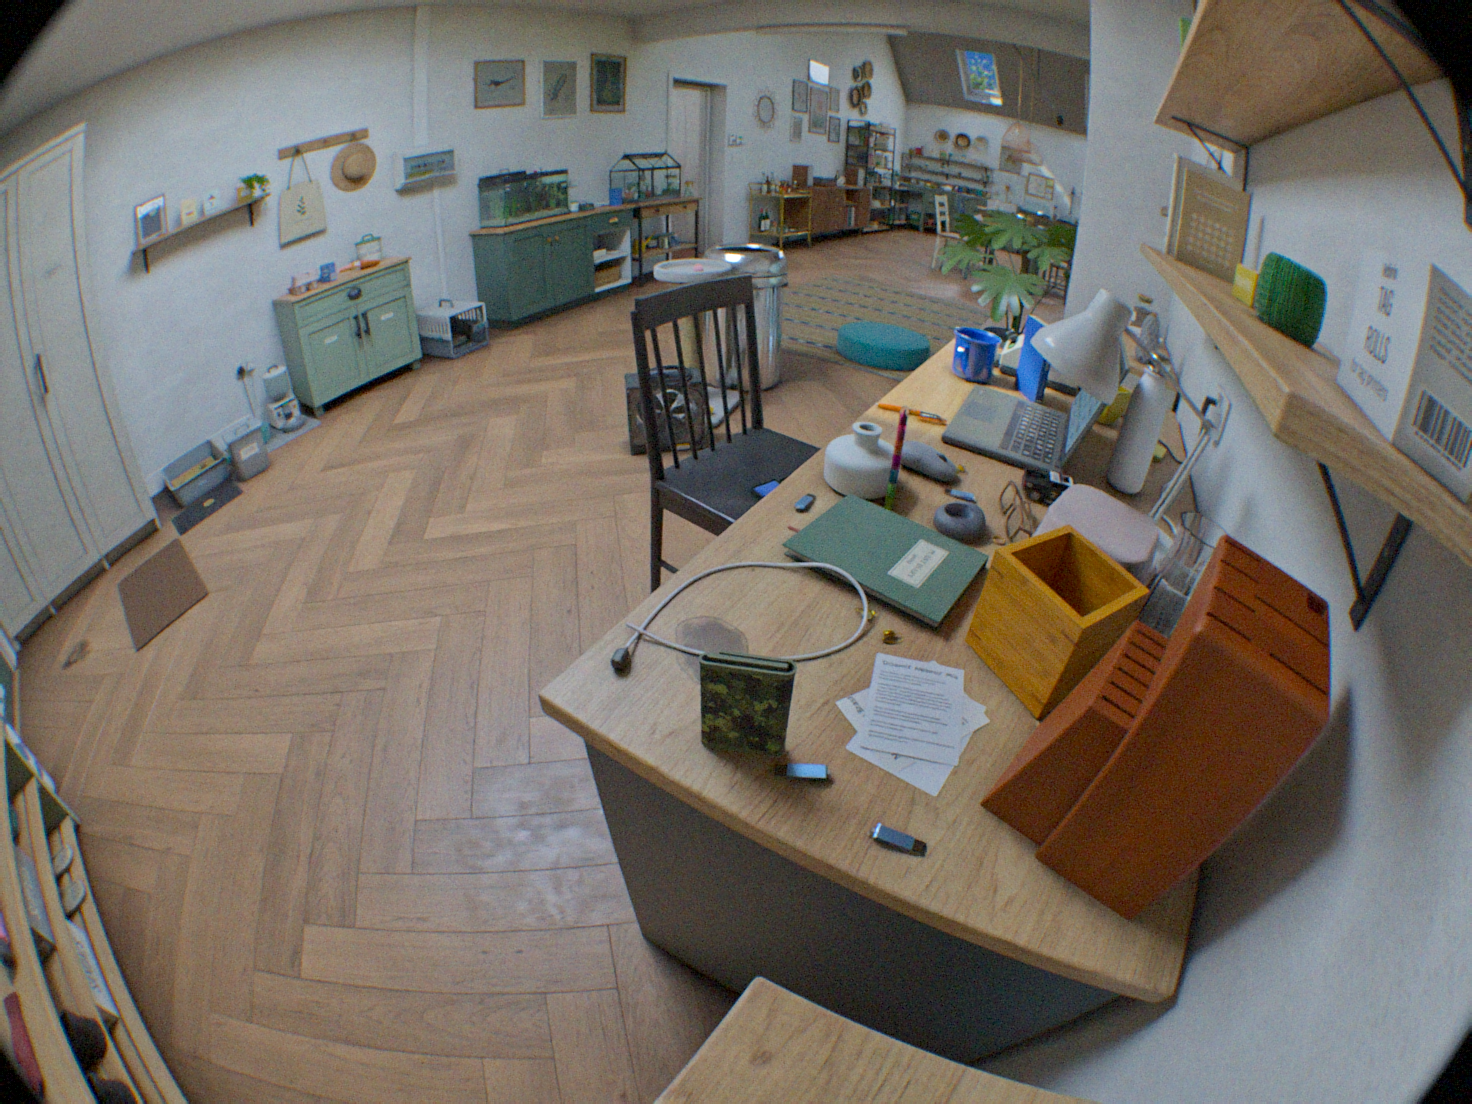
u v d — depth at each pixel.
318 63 2.012
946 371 1.329
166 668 1.435
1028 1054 0.540
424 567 1.910
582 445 2.571
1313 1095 0.086
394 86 2.557
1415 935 0.091
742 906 0.658
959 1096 0.235
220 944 0.815
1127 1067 0.313
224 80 1.556
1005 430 1.054
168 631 1.571
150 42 0.830
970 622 0.676
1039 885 0.420
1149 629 0.425
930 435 1.050
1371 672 0.254
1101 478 0.970
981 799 0.494
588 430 2.684
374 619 1.704
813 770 0.516
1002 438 1.023
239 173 2.033
